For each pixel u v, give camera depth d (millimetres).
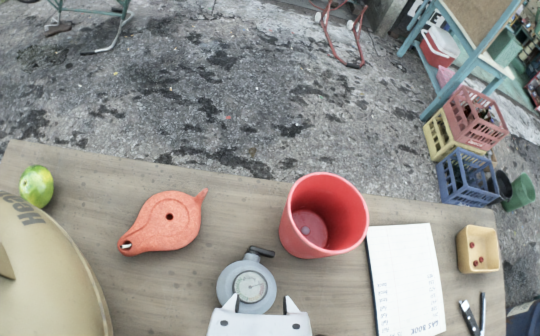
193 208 387
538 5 3711
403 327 389
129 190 404
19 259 149
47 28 1636
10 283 132
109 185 398
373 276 422
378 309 397
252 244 414
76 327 163
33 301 140
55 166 384
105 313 218
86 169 398
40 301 145
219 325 196
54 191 366
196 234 378
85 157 406
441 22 2425
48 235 192
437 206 533
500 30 1254
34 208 208
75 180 385
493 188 1813
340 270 425
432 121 2023
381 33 2602
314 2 2657
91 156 410
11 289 131
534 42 3576
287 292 392
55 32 1686
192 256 384
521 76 4018
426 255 463
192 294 359
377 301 403
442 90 1836
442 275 461
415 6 2329
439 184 1861
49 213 348
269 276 355
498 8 1229
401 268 440
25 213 185
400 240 465
